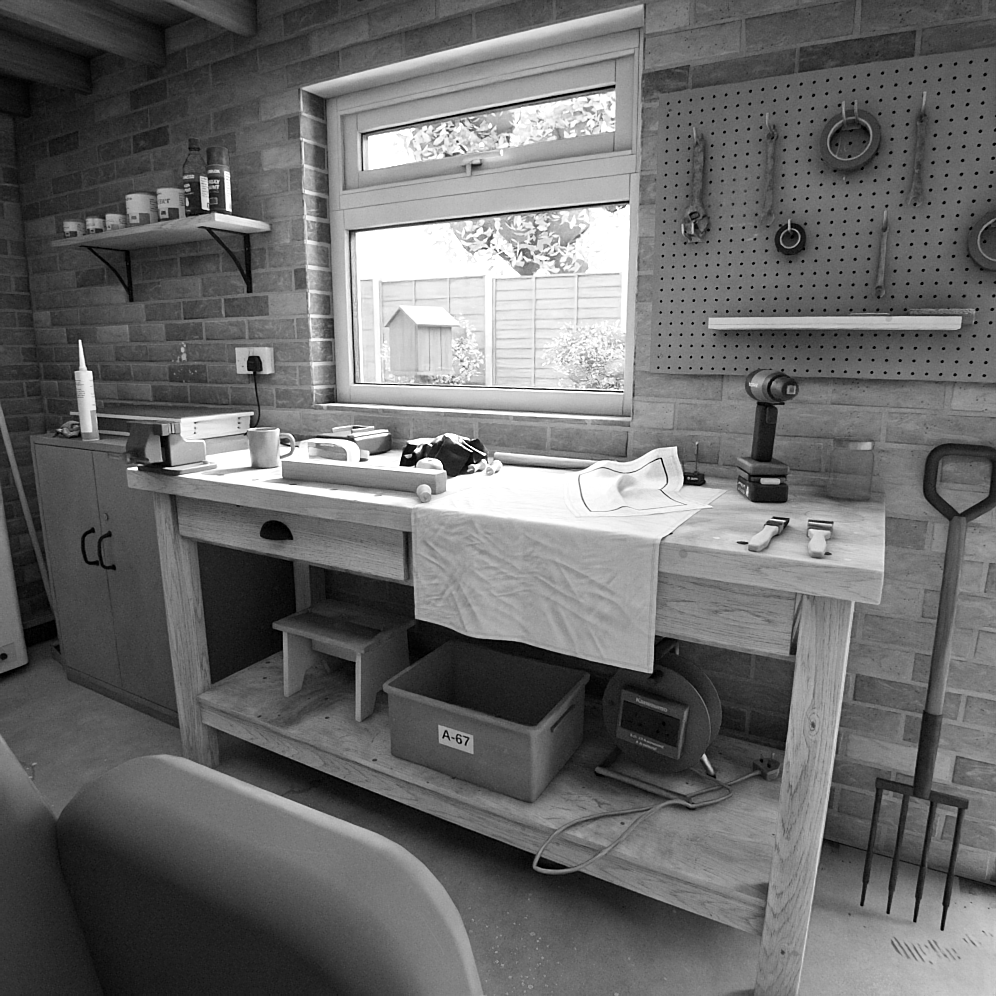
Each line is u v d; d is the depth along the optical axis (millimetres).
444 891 109
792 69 1392
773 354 1495
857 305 1397
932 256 1316
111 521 2107
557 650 1196
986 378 1309
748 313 1504
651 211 1588
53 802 1774
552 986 1266
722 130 1459
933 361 1349
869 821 1598
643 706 1440
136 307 2566
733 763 1564
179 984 114
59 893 125
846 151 1354
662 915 1433
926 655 1475
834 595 962
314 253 2143
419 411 2012
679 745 1406
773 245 1454
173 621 1826
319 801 1809
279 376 2262
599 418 1771
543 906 1461
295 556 1561
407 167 2026
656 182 1547
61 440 2168
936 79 1256
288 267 2163
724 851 1282
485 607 1234
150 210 2217
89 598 2257
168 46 2248
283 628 1822
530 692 1707
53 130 2640
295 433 2278
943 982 1248
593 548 1127
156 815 117
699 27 1466
